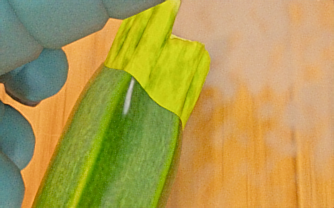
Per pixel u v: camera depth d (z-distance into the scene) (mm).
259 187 153
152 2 52
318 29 163
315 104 156
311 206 148
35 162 174
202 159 160
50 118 178
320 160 152
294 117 156
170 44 148
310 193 149
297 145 155
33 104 114
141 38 149
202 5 176
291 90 160
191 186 159
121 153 138
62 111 178
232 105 164
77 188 135
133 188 137
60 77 111
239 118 162
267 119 159
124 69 147
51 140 175
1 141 98
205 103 166
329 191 148
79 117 144
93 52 182
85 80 179
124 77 145
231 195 155
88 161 137
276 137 157
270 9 170
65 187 136
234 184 156
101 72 150
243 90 164
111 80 146
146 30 150
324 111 155
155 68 147
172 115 146
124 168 137
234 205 154
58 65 110
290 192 151
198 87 154
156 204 141
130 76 145
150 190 139
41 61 108
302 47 164
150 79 146
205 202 156
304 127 155
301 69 162
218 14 174
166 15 150
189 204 157
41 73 108
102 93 144
